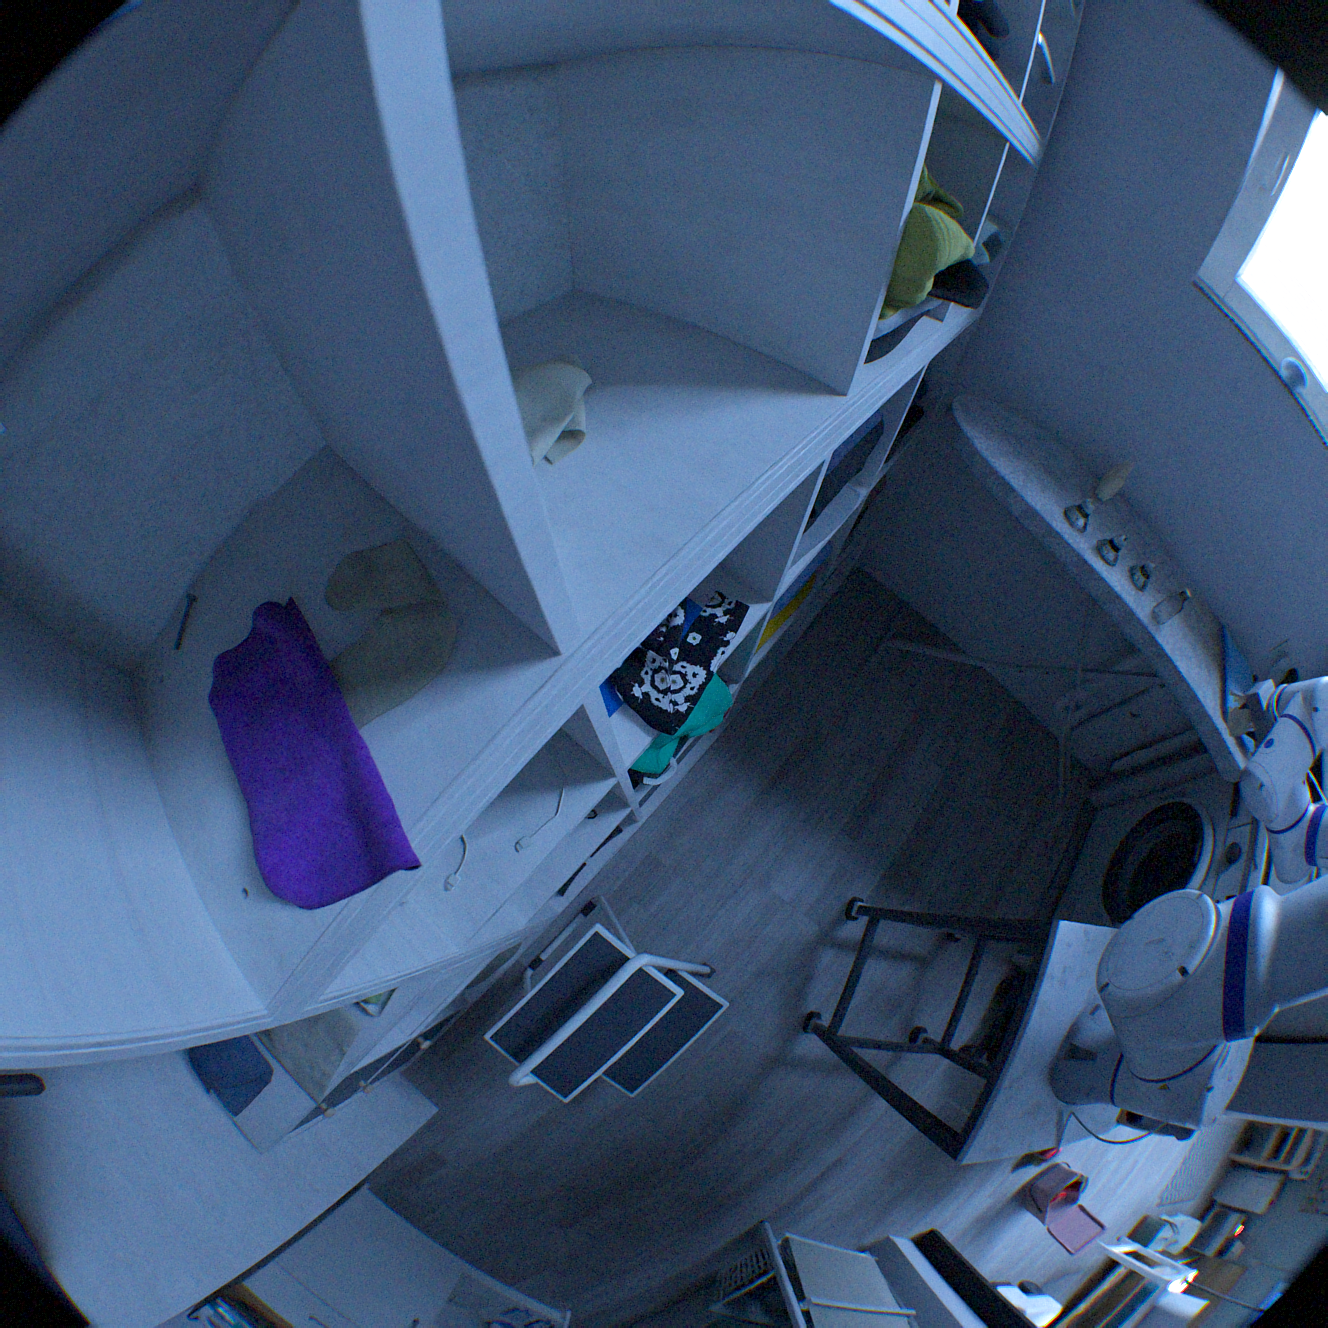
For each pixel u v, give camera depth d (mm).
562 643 276
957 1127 919
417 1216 746
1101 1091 262
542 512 185
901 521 1356
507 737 275
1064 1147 761
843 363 354
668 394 373
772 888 1275
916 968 1170
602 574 306
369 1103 780
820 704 1468
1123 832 1053
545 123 229
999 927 572
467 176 242
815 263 283
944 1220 718
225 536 322
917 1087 1009
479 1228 763
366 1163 557
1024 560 1096
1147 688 912
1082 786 1356
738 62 126
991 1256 530
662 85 168
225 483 290
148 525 231
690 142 222
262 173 50
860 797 1366
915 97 99
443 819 269
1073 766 1370
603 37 91
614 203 321
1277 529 347
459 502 194
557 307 444
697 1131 991
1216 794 678
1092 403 627
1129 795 1132
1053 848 1280
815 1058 1079
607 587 302
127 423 158
